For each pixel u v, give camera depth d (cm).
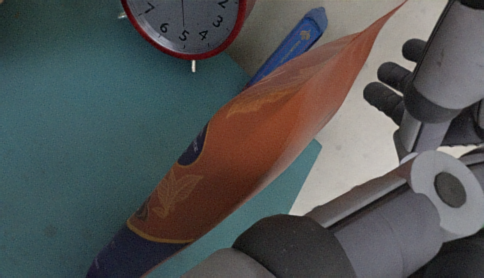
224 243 26.3
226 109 8.9
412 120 16.2
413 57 23.2
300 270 5.4
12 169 21.0
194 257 24.3
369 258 6.0
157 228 12.4
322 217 6.5
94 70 28.7
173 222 11.8
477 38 11.7
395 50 35.3
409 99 15.4
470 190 7.5
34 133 23.0
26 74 25.1
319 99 8.4
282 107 7.3
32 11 28.5
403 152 17.9
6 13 27.0
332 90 9.3
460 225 7.0
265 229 6.1
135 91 29.9
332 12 36.2
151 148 27.5
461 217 7.1
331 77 8.7
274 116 7.5
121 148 26.0
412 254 6.5
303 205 50.4
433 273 7.9
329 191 47.2
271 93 7.6
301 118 7.6
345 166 44.3
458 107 14.2
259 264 5.4
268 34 40.4
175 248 12.8
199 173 10.2
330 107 9.8
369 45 12.2
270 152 8.5
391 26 34.4
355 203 6.7
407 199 6.9
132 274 15.3
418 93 15.0
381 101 22.4
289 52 32.5
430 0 32.0
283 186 33.5
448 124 15.9
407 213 6.7
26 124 23.0
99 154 24.7
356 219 6.4
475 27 11.6
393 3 33.4
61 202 21.5
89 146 24.6
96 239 21.4
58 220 20.9
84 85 27.3
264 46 41.3
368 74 37.6
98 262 16.6
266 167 8.9
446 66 13.0
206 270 5.5
